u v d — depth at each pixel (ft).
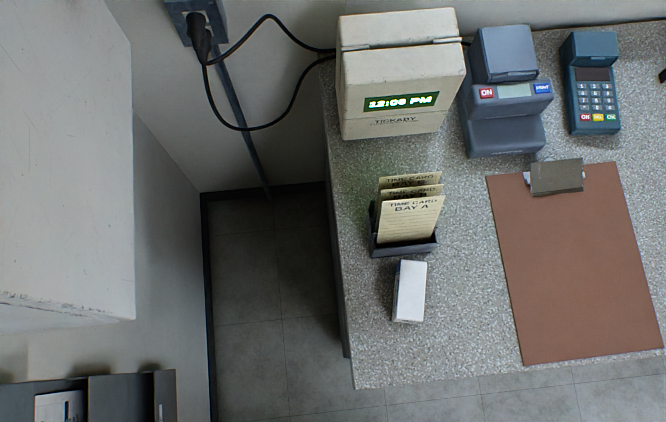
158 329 4.004
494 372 2.853
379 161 3.126
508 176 3.109
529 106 2.944
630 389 5.854
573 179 3.081
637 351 2.887
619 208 3.076
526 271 2.977
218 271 6.073
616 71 3.298
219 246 6.143
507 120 3.062
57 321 1.827
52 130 1.544
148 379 3.644
